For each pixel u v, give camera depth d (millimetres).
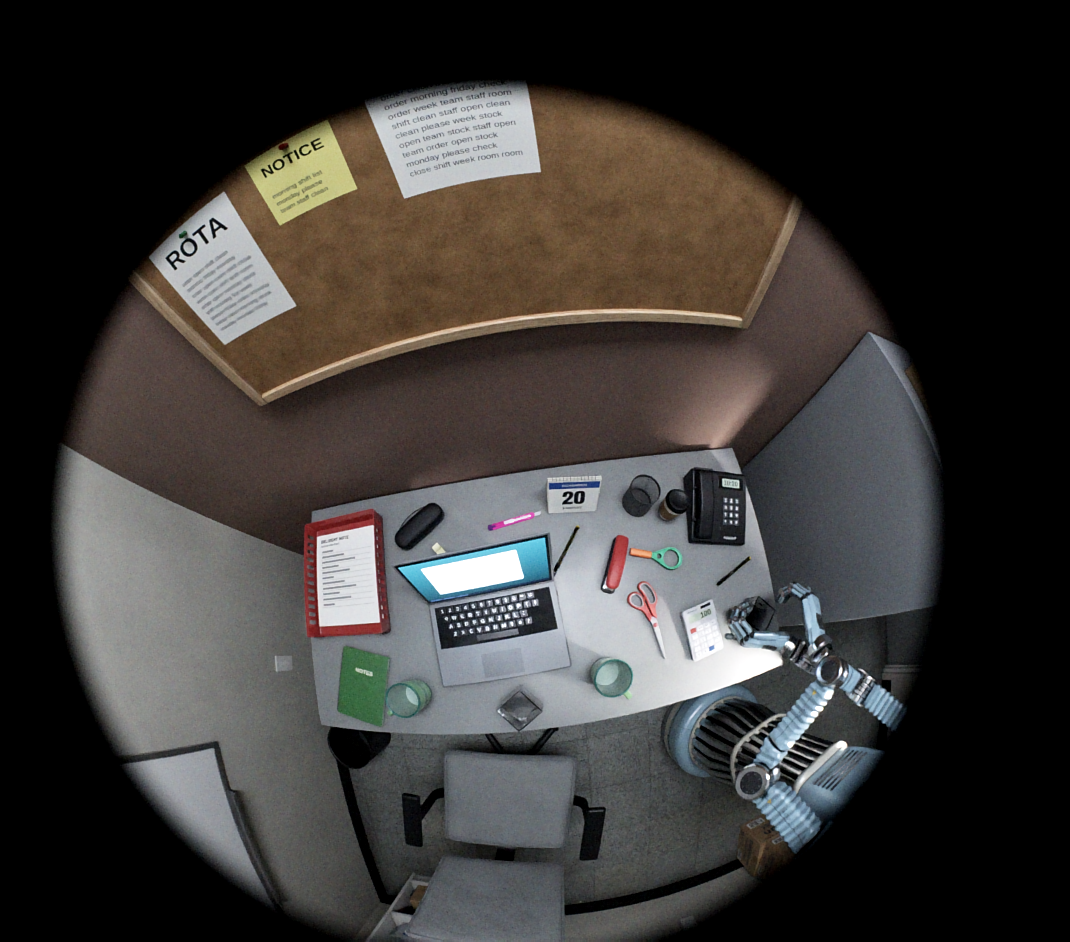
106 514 457
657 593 793
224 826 498
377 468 827
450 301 379
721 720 912
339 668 840
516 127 145
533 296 384
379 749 1268
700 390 616
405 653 833
